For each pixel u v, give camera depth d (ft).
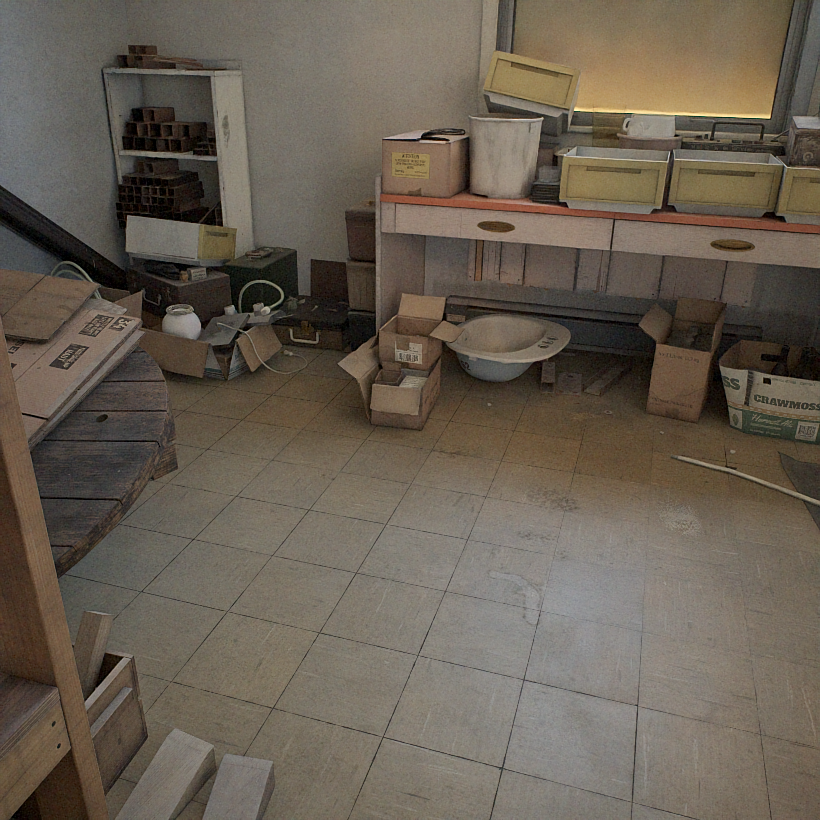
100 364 6.864
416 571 6.327
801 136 8.079
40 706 3.163
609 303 10.734
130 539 6.664
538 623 5.778
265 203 11.646
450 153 8.625
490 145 8.661
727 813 4.358
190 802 4.360
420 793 4.440
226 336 9.834
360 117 10.712
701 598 6.079
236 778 4.309
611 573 6.350
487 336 10.442
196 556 6.459
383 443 8.369
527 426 8.813
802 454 8.312
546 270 10.734
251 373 10.093
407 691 5.143
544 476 7.781
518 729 4.872
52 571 3.119
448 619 5.801
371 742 4.760
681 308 9.564
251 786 4.276
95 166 10.906
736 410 8.697
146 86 11.405
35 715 3.141
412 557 6.501
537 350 9.277
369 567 6.365
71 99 10.290
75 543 5.337
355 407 9.196
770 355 10.372
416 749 4.718
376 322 9.716
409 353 8.867
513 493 7.471
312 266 11.807
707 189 8.131
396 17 10.057
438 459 8.065
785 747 4.782
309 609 5.876
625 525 7.000
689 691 5.188
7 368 2.745
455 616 5.833
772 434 8.640
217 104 10.409
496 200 8.779
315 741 4.759
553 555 6.563
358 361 8.898
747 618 5.872
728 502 7.392
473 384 9.893
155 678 5.208
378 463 7.964
